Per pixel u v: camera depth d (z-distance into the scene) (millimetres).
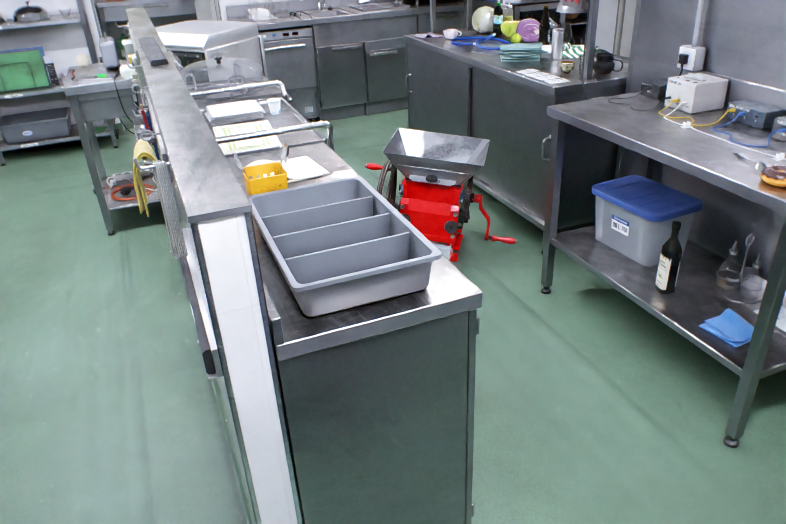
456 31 4156
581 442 2209
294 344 1259
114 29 8084
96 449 2275
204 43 4327
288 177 2003
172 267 3469
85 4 5226
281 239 1477
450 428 1547
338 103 5773
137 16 3551
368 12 5547
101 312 3092
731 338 2175
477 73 3666
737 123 2364
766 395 2375
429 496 1629
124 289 3280
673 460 2118
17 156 5335
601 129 2388
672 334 2739
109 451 2263
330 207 1625
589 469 2101
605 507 1964
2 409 2486
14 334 2952
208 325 1329
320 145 2331
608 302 2982
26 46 5195
